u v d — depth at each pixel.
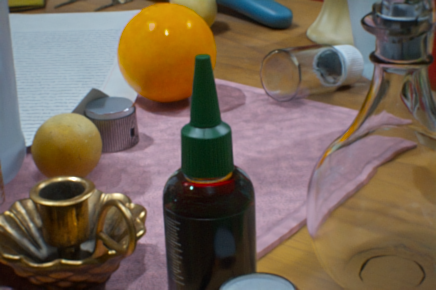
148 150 0.656
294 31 0.917
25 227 0.515
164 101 0.721
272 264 0.520
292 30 0.920
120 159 0.644
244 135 0.674
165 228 0.425
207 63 0.400
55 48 0.879
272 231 0.545
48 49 0.877
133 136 0.659
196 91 0.404
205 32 0.708
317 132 0.674
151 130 0.687
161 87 0.702
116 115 0.646
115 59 0.841
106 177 0.619
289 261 0.522
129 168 0.630
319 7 0.993
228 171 0.414
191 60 0.697
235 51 0.866
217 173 0.411
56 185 0.501
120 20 0.973
